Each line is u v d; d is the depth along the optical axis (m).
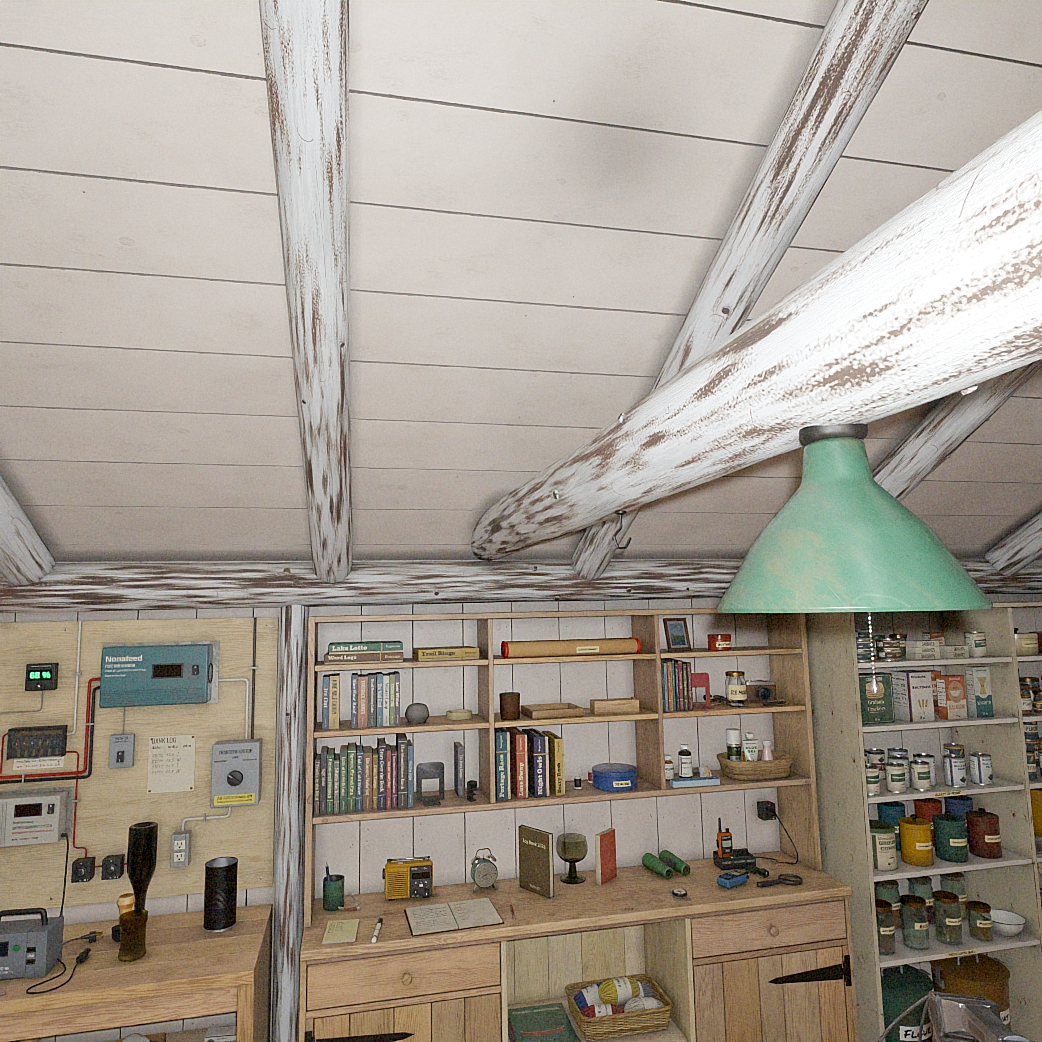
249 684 2.609
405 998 2.247
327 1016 2.196
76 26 1.227
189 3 1.218
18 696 2.447
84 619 2.535
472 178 1.536
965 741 3.161
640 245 1.725
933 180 1.670
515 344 1.940
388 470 2.327
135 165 1.431
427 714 2.592
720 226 1.707
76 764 2.460
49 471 2.144
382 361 1.935
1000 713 2.991
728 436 0.886
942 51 1.429
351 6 1.249
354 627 2.732
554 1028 2.493
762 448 0.877
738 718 3.025
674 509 2.722
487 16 1.286
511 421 2.198
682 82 1.420
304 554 2.685
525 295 1.809
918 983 2.772
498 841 2.753
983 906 2.836
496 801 2.553
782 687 2.986
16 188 1.441
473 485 2.448
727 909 2.483
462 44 1.318
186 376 1.900
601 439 1.289
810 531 0.711
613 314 1.893
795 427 0.790
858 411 0.710
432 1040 2.247
